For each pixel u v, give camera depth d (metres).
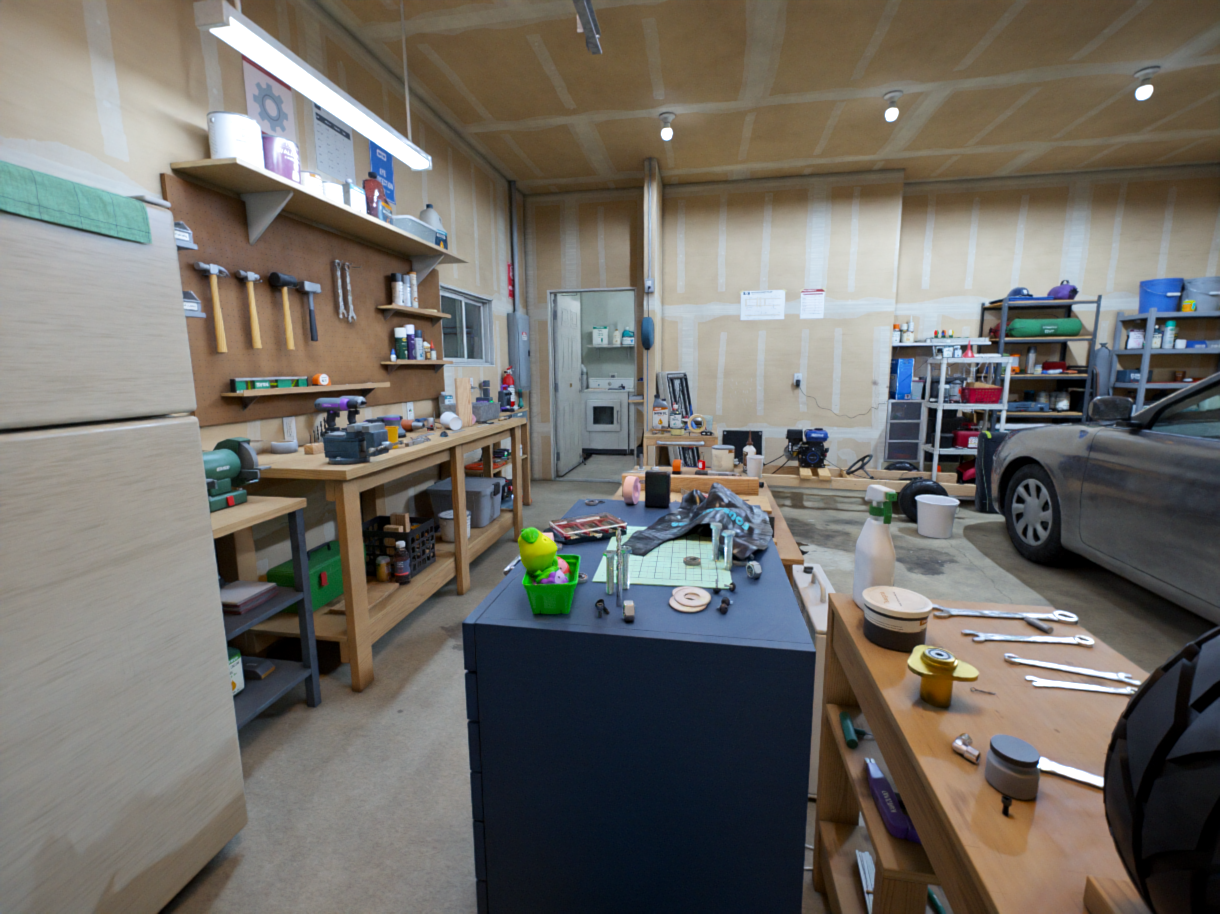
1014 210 5.200
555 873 0.765
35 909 0.968
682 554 0.976
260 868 1.371
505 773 0.755
